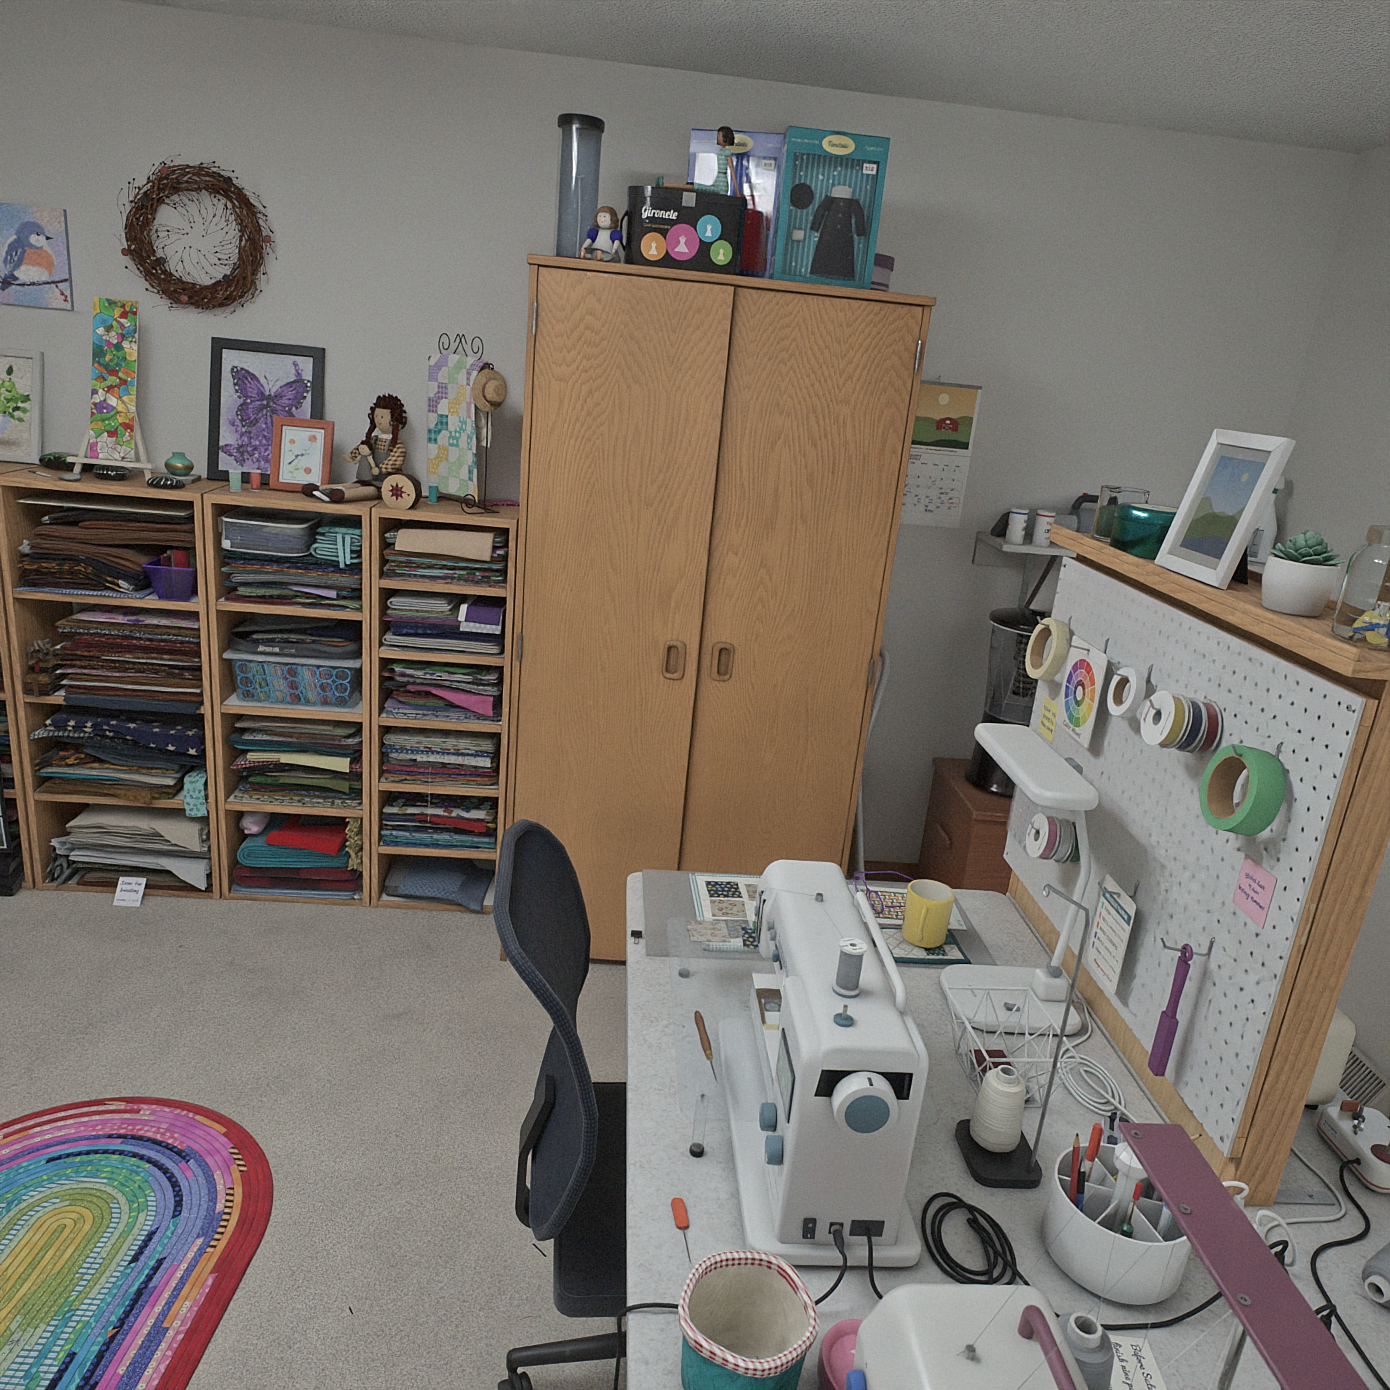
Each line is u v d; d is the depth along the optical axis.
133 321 2.875
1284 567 1.329
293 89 2.889
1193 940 1.433
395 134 2.938
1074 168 3.078
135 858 3.171
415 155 2.957
